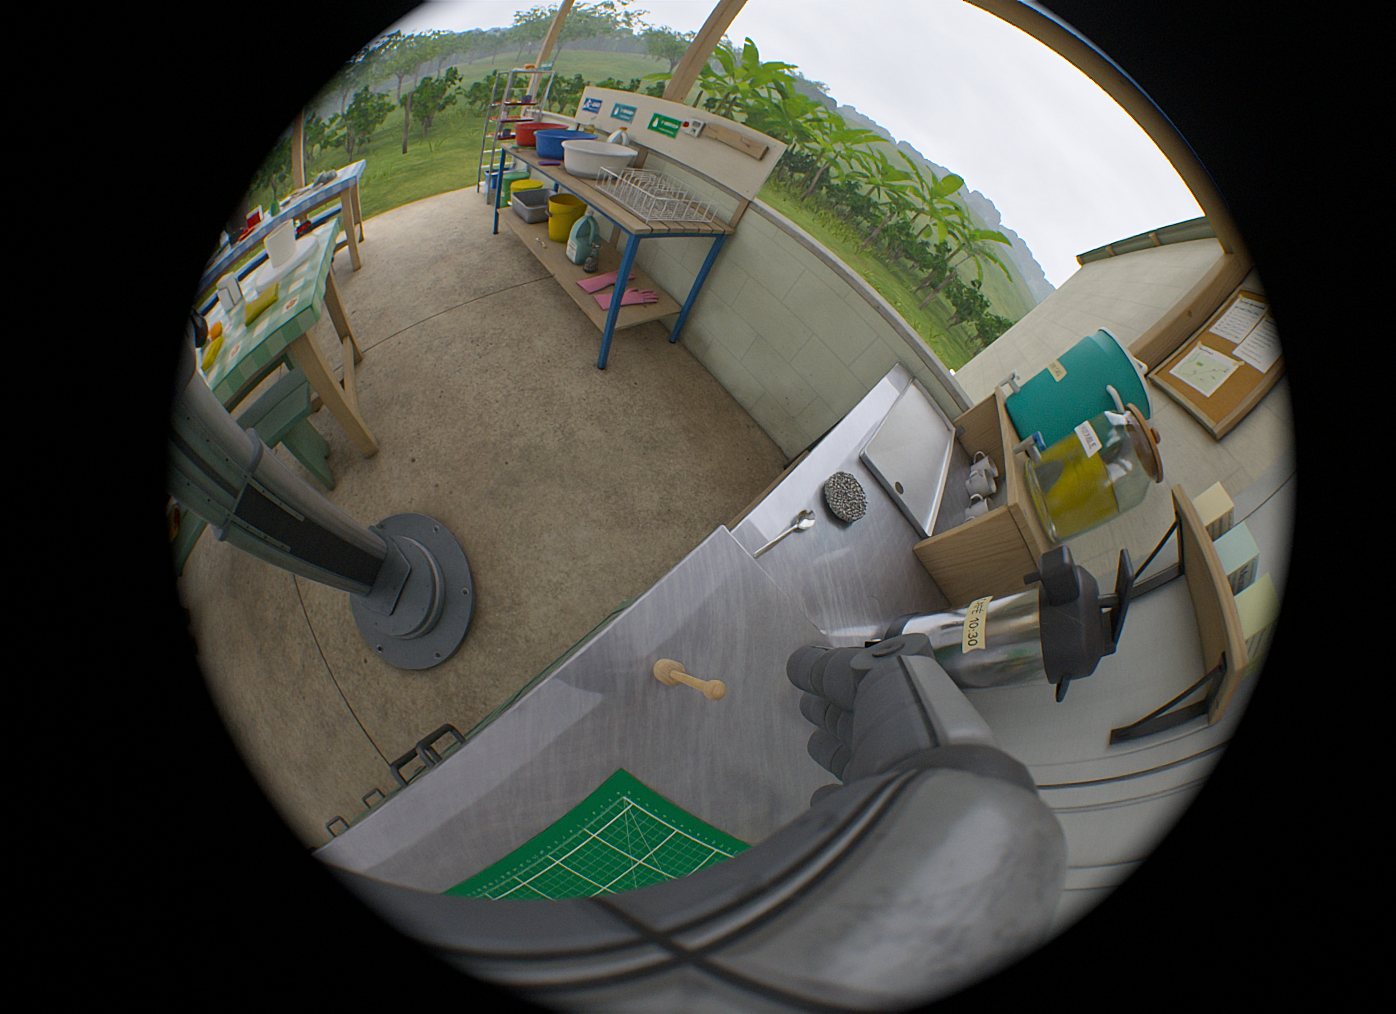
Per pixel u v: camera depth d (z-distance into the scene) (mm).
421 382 961
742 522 450
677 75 702
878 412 772
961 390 1009
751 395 1636
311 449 469
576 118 1078
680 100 849
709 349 1645
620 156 870
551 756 159
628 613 243
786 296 1219
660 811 164
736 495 1450
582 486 1155
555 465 1138
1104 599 187
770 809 196
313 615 382
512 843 95
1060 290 1591
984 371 2112
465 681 661
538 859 94
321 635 378
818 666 58
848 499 533
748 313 1380
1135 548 280
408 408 895
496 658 752
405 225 1149
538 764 150
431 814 72
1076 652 181
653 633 244
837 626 439
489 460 1015
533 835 109
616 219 839
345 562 396
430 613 628
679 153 1008
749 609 291
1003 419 636
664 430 1434
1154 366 353
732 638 271
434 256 1205
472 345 1150
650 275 1601
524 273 1475
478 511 925
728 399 1699
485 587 836
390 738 389
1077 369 452
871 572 517
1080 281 1254
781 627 296
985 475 852
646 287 1514
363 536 470
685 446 1446
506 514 974
